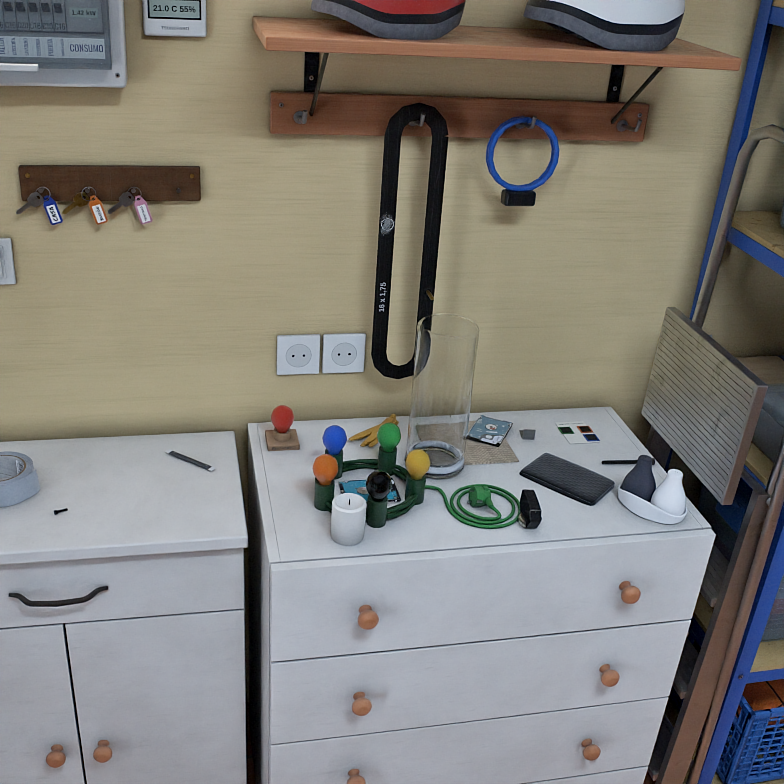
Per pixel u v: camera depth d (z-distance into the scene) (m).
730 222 1.769
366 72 1.608
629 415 2.075
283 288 1.764
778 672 1.873
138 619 1.622
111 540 1.527
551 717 1.771
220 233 1.689
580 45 1.471
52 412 1.785
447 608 1.582
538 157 1.746
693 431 1.735
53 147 1.559
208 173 1.634
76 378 1.762
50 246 1.636
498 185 1.756
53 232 1.625
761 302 2.006
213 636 1.674
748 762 2.039
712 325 2.008
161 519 1.587
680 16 1.493
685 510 1.664
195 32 1.506
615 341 1.975
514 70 1.659
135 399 1.808
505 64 1.651
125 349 1.756
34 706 1.666
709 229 1.895
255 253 1.720
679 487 1.632
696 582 1.680
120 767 1.780
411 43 1.367
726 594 1.718
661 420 1.852
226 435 1.843
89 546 1.510
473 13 1.598
